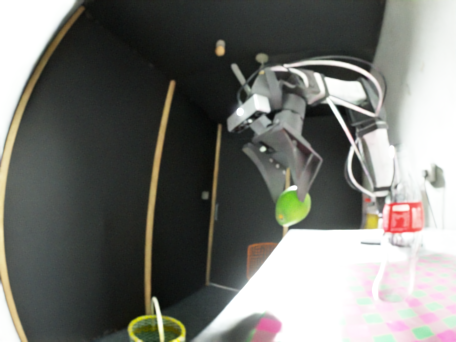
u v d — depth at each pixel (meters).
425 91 0.466
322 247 0.422
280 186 0.332
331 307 0.130
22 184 0.557
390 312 0.087
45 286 0.563
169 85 1.640
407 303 0.087
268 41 1.100
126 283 1.114
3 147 0.443
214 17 0.933
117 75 1.099
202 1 0.807
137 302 1.166
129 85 1.212
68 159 0.822
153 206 1.428
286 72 1.408
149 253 1.341
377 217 1.093
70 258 0.766
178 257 1.720
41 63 0.559
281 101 0.317
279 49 1.161
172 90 1.642
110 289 0.975
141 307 1.190
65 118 0.788
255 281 0.219
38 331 0.385
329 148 1.938
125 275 1.121
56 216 0.731
